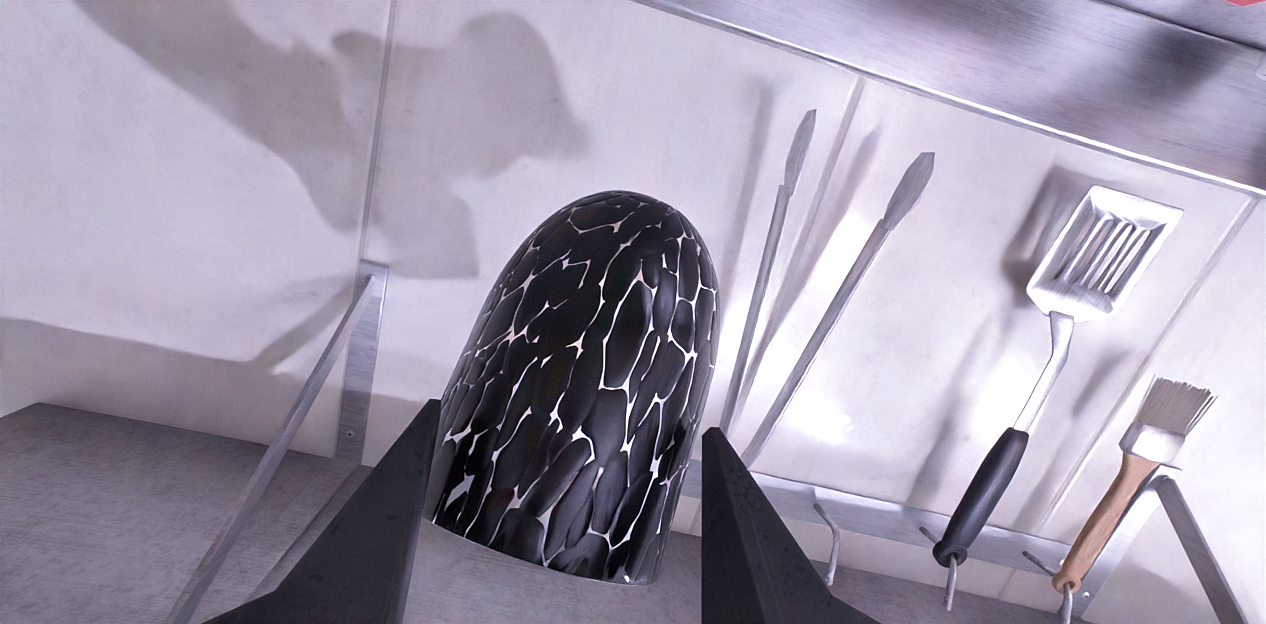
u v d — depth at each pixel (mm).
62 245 391
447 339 423
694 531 488
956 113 382
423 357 427
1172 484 473
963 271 419
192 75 359
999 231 410
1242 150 370
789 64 368
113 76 358
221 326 413
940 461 473
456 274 407
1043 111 358
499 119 373
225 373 425
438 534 403
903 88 358
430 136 375
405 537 90
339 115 369
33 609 287
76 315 407
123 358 419
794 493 475
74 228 387
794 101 376
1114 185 402
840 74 371
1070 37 344
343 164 379
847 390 448
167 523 351
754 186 393
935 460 473
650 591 408
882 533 492
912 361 442
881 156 389
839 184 395
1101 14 341
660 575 427
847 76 372
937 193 399
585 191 391
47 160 373
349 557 86
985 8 337
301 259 399
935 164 392
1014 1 336
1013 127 386
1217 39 348
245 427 441
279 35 353
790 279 416
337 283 406
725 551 114
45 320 407
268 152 375
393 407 439
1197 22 338
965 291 424
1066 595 457
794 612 99
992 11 338
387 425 444
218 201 384
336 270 402
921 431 463
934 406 456
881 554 503
